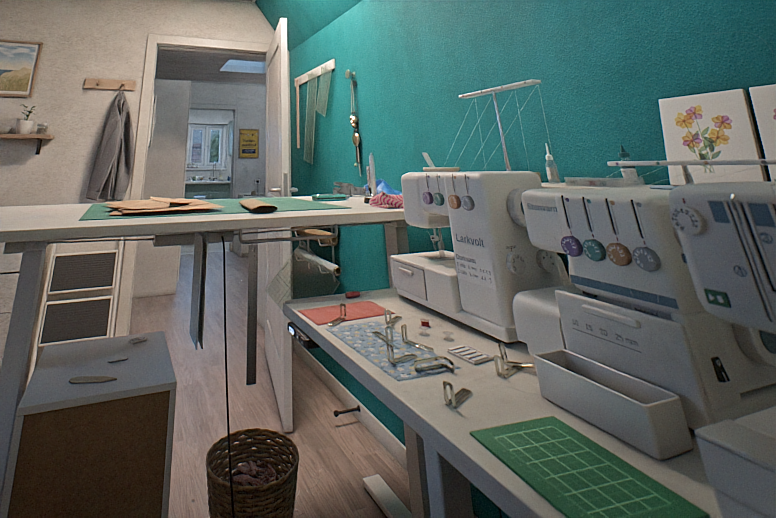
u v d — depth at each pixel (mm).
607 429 534
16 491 923
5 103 2784
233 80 6950
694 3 995
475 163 1560
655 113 1043
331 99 2740
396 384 659
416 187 1117
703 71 965
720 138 894
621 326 598
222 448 1409
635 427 507
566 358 650
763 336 547
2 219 1188
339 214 1237
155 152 4529
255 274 1152
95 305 2491
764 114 844
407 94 1991
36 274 1215
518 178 923
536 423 550
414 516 1366
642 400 553
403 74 2038
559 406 594
